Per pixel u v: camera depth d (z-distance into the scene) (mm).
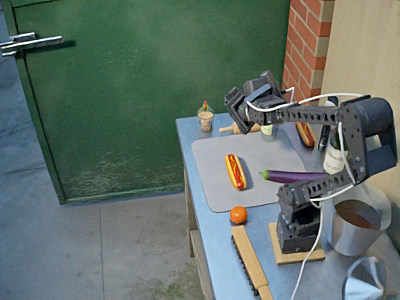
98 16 1645
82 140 2040
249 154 1470
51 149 2039
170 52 1819
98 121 1985
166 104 1995
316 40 1525
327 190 941
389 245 1182
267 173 1348
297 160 1446
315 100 1706
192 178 1396
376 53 1212
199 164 1437
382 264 1008
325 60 1584
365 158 740
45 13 1584
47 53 1703
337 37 1456
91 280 2006
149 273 2043
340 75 1484
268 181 1377
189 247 2073
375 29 1191
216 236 1227
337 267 1137
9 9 1517
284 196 1104
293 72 1819
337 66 1496
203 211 1296
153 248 2153
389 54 1141
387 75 1172
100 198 2295
